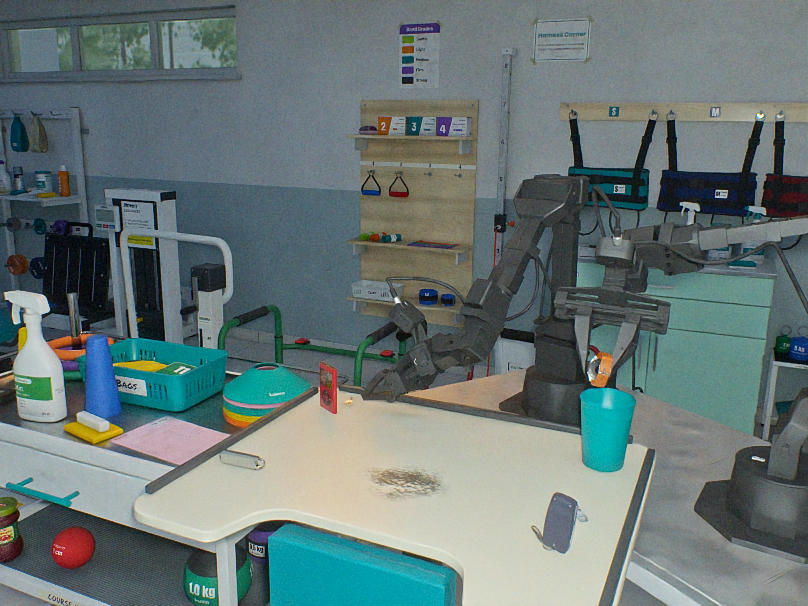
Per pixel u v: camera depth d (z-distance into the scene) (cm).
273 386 152.7
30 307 148.2
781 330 357.3
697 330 341.6
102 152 530.8
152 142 509.5
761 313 328.6
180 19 492.1
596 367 96.1
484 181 414.7
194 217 507.6
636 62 368.5
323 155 454.8
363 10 424.0
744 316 331.8
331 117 447.0
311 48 443.0
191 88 486.2
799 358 345.3
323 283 474.3
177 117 495.9
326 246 467.5
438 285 438.2
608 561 82.1
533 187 123.1
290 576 90.4
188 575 145.1
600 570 80.4
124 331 439.9
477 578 78.6
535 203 120.8
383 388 126.1
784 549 92.8
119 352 177.6
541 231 119.8
